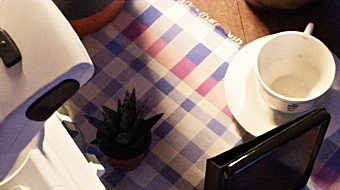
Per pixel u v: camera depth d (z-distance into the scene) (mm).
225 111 916
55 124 553
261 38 942
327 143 907
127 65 934
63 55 437
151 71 933
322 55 894
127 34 953
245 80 920
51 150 524
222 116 913
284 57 920
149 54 943
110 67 932
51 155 518
